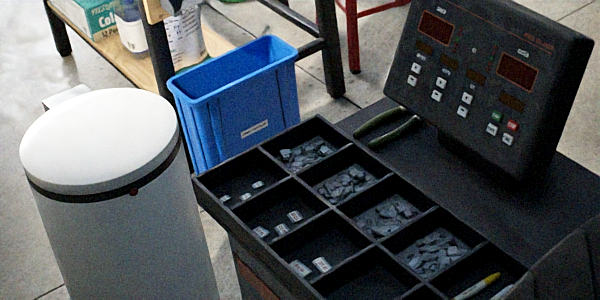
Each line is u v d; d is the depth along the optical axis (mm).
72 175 2016
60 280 2752
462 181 1615
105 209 2036
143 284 2159
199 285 2284
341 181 1629
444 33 1585
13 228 2964
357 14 3396
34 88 3628
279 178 1660
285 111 2965
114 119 2160
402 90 1649
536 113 1440
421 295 1384
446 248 1477
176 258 2187
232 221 1548
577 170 1605
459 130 1550
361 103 3330
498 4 1507
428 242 1492
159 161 2068
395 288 1430
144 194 2061
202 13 3970
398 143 1718
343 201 1547
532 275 1192
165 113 2170
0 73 3745
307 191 1585
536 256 1452
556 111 1439
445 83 1574
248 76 2818
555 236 1483
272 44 3002
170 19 3023
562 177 1595
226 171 1669
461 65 1555
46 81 3660
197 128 2811
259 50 2998
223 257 2769
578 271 1169
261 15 3905
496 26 1506
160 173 2078
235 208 1562
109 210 2039
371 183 1634
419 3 1632
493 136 1498
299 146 1739
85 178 2006
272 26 3823
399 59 1659
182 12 2731
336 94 3351
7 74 3733
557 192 1566
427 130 1741
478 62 1529
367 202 1577
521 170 1455
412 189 1566
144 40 3200
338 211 1528
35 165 2059
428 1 1617
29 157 2085
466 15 1553
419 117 1753
